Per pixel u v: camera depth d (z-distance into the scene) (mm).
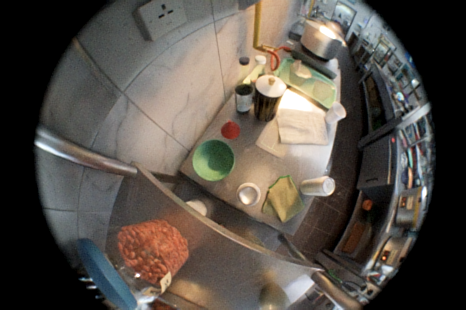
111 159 177
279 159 537
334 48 448
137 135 262
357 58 1763
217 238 217
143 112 247
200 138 571
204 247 212
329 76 643
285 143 545
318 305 324
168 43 182
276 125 571
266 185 512
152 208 232
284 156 539
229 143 561
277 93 405
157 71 214
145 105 241
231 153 472
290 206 470
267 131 565
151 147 332
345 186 1226
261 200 498
